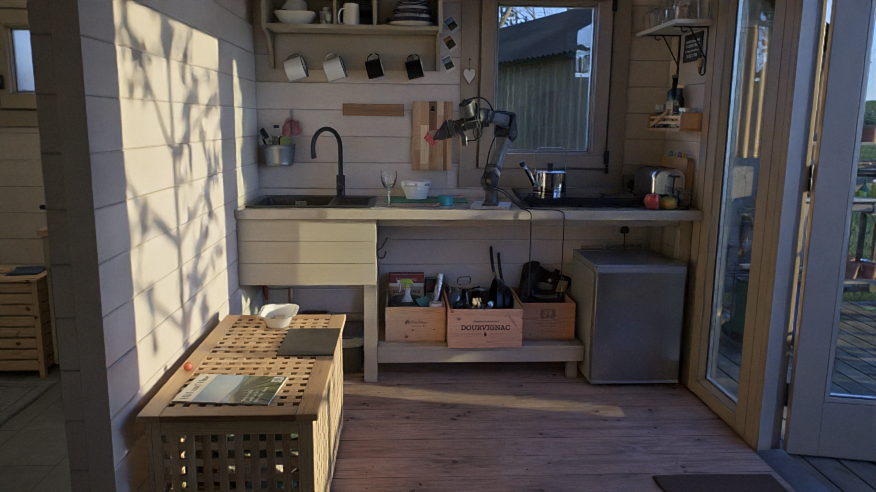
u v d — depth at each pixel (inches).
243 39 128.75
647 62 142.91
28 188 140.92
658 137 145.84
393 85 141.07
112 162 70.21
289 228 123.47
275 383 81.42
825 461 103.97
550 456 104.53
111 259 70.33
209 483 75.08
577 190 136.08
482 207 125.08
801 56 96.15
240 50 126.28
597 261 131.87
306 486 75.62
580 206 129.92
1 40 134.21
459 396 126.92
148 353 80.38
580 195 129.09
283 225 123.32
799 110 97.51
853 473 100.83
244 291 129.91
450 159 143.29
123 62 72.99
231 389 79.46
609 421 116.98
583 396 127.56
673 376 131.43
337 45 138.53
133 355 75.83
